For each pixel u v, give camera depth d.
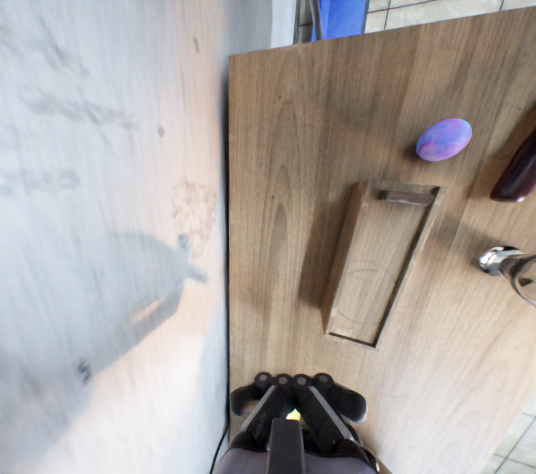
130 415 0.137
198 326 0.225
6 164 0.068
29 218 0.075
